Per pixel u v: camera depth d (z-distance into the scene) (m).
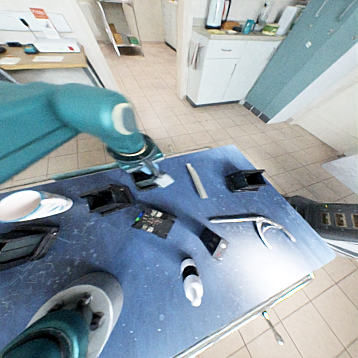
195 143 1.475
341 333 0.707
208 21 1.098
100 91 0.072
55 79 1.239
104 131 0.085
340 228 0.731
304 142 1.637
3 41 0.966
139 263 0.268
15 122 0.061
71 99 0.069
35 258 0.247
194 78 1.543
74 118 0.076
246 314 0.267
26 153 0.069
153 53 3.188
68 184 0.354
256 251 0.297
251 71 1.518
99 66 1.292
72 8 0.916
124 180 0.374
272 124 1.813
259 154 1.452
